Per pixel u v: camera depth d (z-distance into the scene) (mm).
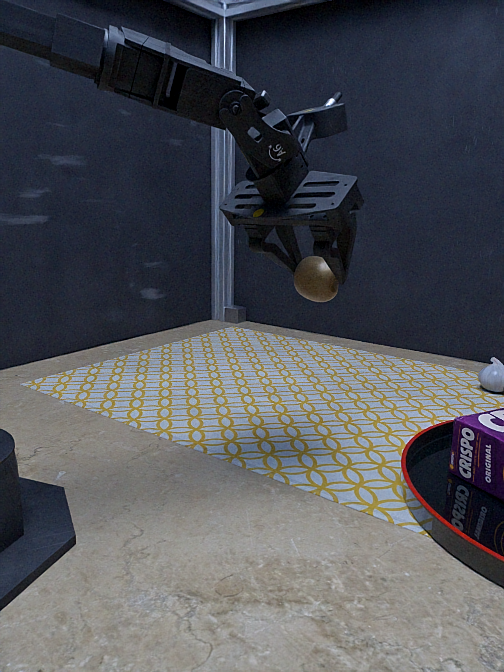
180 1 1073
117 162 1051
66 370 921
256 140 468
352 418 734
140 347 1073
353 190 476
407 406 781
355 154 1087
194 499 530
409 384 877
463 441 558
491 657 350
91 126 993
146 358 996
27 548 437
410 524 493
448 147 978
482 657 350
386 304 1100
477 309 1000
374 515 506
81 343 1048
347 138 1091
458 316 1024
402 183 1038
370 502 528
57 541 446
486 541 463
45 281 963
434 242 1023
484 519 495
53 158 941
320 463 606
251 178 496
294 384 867
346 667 341
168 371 922
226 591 406
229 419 724
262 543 464
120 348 1063
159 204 1152
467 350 1025
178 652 350
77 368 930
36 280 948
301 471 587
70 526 467
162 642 358
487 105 931
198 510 511
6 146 870
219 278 1299
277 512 510
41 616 378
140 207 1110
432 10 953
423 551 456
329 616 383
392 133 1033
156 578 418
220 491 545
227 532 478
